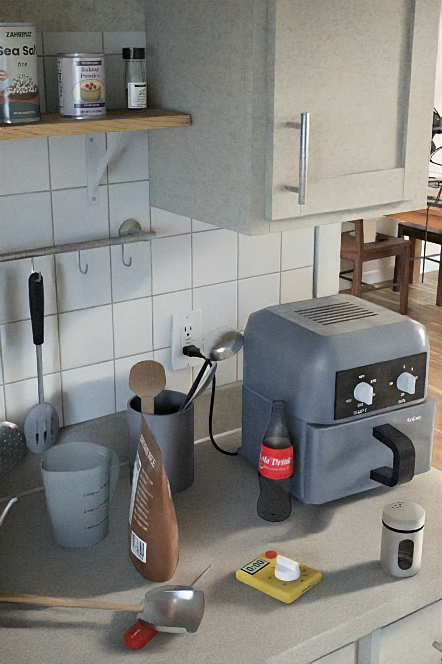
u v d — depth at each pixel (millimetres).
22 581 1444
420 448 1706
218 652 1286
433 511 1651
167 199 1666
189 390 1882
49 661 1267
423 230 5914
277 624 1345
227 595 1411
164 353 1822
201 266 1820
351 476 1637
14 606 1383
